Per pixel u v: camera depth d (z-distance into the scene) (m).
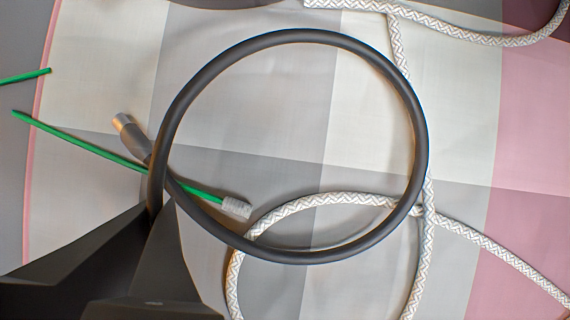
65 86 0.147
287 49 0.143
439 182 0.140
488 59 0.140
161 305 0.057
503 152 0.139
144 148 0.135
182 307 0.057
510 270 0.139
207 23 0.144
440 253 0.140
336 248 0.135
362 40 0.142
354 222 0.142
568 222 0.137
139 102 0.145
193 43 0.145
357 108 0.142
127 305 0.051
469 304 0.139
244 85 0.144
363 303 0.141
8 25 0.150
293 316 0.142
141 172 0.141
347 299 0.141
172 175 0.145
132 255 0.105
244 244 0.133
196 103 0.144
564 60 0.138
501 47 0.139
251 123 0.143
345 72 0.142
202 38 0.144
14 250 0.149
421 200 0.141
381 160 0.141
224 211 0.144
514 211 0.139
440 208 0.140
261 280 0.143
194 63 0.144
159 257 0.086
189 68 0.145
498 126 0.139
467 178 0.140
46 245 0.147
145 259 0.084
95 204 0.146
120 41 0.146
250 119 0.143
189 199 0.135
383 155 0.141
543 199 0.138
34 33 0.149
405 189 0.141
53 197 0.147
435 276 0.140
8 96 0.149
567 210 0.138
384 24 0.142
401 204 0.132
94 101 0.146
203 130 0.144
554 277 0.137
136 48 0.146
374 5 0.134
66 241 0.146
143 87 0.145
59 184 0.147
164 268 0.081
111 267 0.093
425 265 0.134
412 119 0.131
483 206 0.139
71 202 0.146
